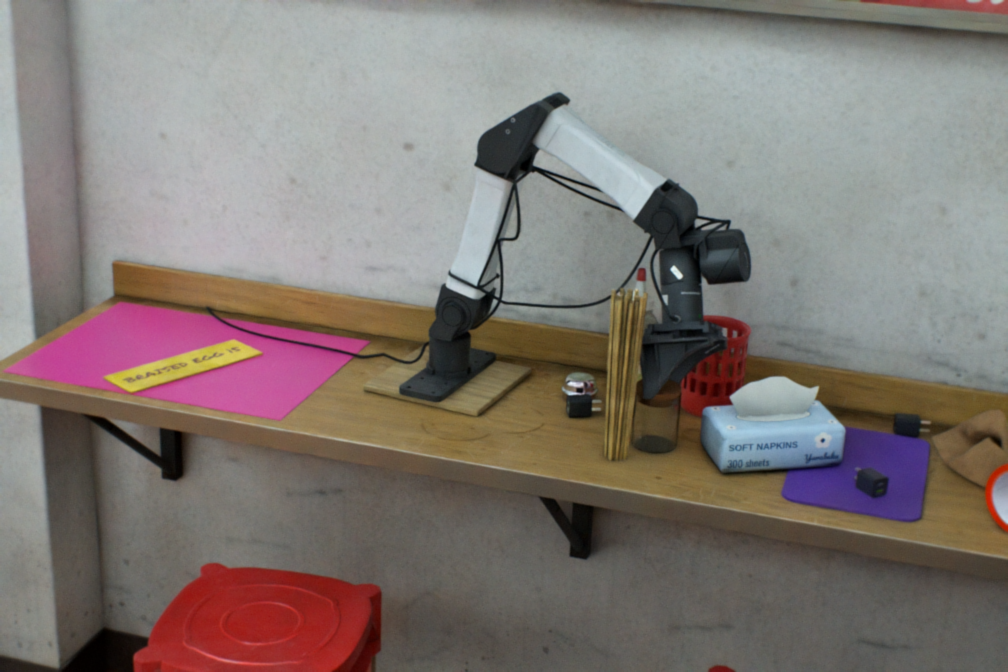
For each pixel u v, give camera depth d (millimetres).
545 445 2113
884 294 2216
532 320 2402
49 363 2310
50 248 2531
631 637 2541
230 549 2735
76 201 2585
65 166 2538
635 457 2088
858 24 2101
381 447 2088
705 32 2169
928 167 2137
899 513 1956
